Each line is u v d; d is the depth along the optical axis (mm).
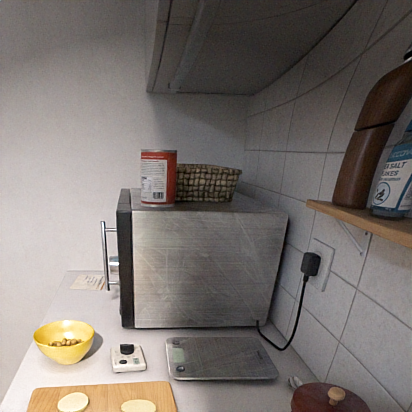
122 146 1013
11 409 582
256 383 659
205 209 691
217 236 710
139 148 1019
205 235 708
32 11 856
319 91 611
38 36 869
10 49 878
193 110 963
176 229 697
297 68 695
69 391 591
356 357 548
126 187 1085
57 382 650
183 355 708
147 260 730
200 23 484
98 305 966
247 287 781
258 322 828
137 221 683
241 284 775
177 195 782
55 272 1230
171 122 980
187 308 800
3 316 1314
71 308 944
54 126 962
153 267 739
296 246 742
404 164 352
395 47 478
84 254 1200
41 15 857
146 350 759
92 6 852
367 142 408
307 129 646
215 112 968
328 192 594
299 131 677
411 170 352
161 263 735
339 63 571
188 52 563
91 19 859
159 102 945
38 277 1236
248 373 655
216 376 645
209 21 481
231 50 608
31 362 708
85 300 995
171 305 793
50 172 1040
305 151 660
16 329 1350
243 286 778
